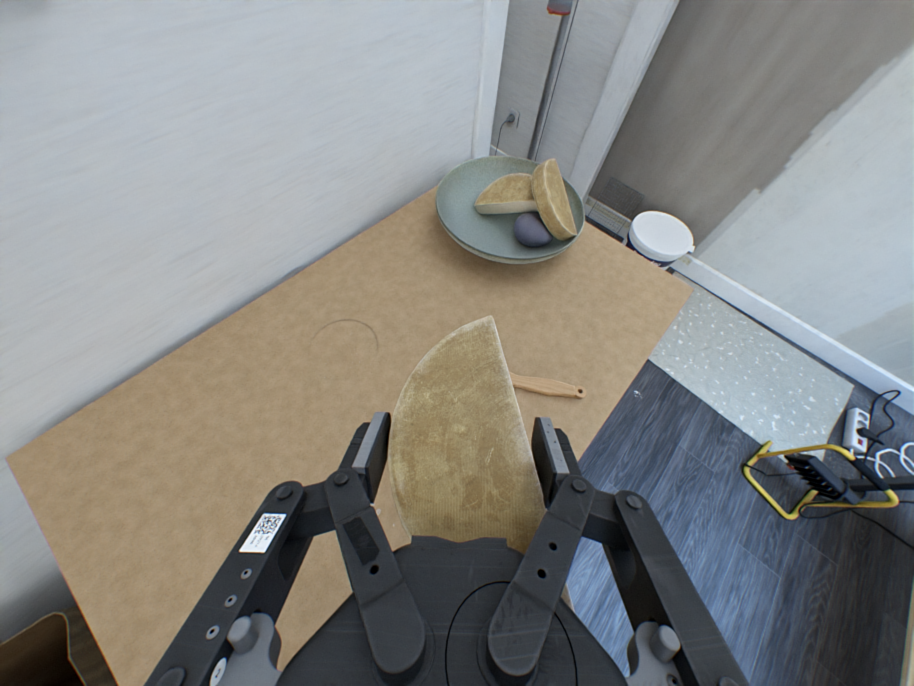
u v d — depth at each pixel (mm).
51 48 256
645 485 1159
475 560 94
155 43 294
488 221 623
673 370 1386
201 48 318
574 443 457
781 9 948
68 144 293
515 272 597
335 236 597
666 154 1379
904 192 1014
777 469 1222
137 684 314
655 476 1176
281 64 374
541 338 534
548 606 79
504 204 573
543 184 499
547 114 1544
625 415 1278
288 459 419
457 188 621
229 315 533
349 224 605
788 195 1202
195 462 409
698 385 1364
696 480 1181
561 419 472
